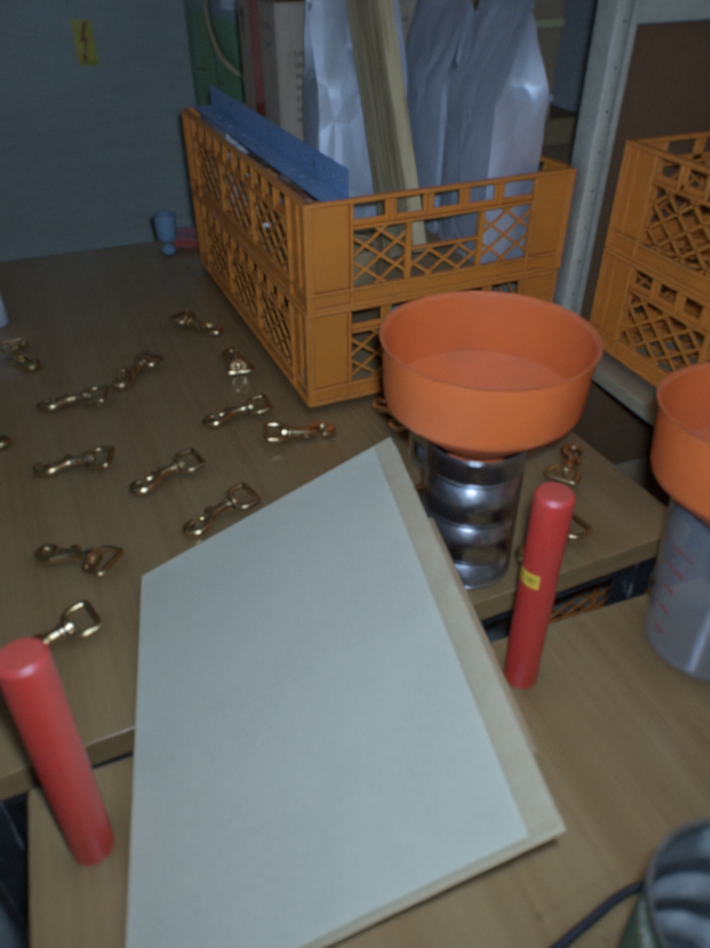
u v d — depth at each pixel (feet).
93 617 2.390
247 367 3.839
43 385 3.679
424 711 1.703
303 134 4.025
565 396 2.017
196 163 4.352
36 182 7.143
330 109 3.537
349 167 3.702
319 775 1.718
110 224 7.581
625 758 2.061
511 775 1.519
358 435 3.337
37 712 1.485
